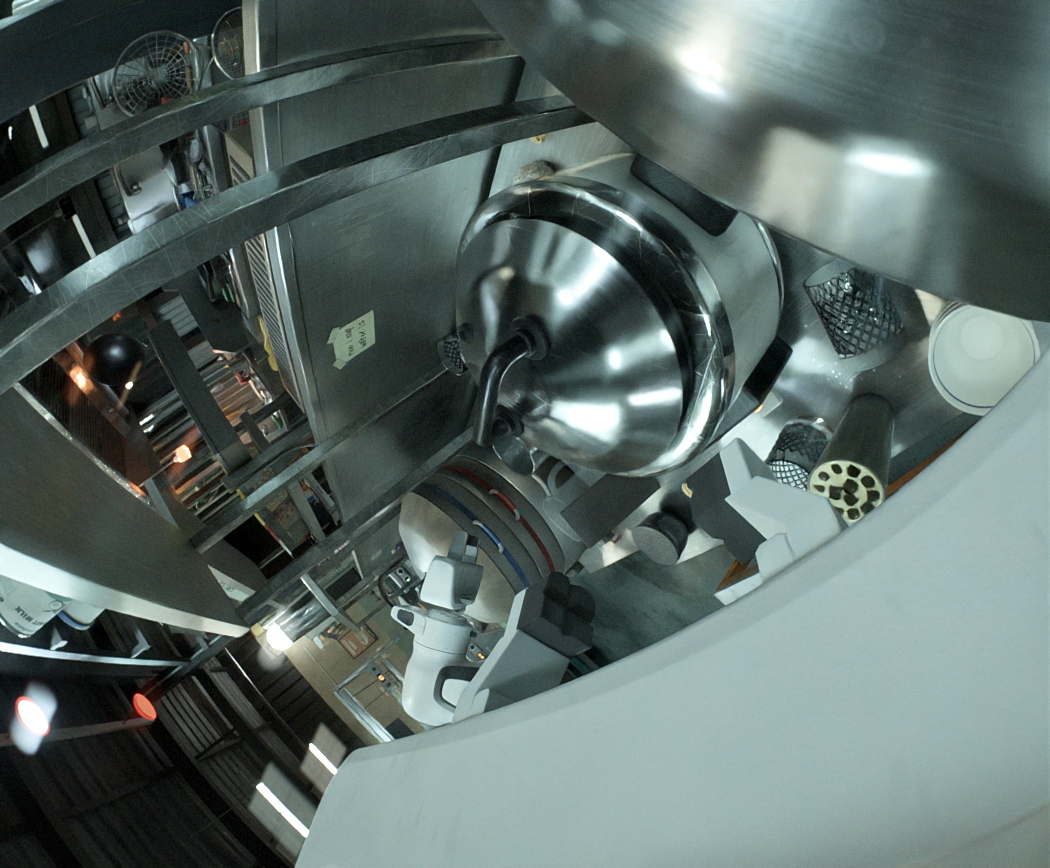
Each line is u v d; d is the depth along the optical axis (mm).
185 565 596
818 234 132
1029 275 79
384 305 791
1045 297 79
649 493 851
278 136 392
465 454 1290
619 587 2990
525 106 332
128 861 1210
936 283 109
